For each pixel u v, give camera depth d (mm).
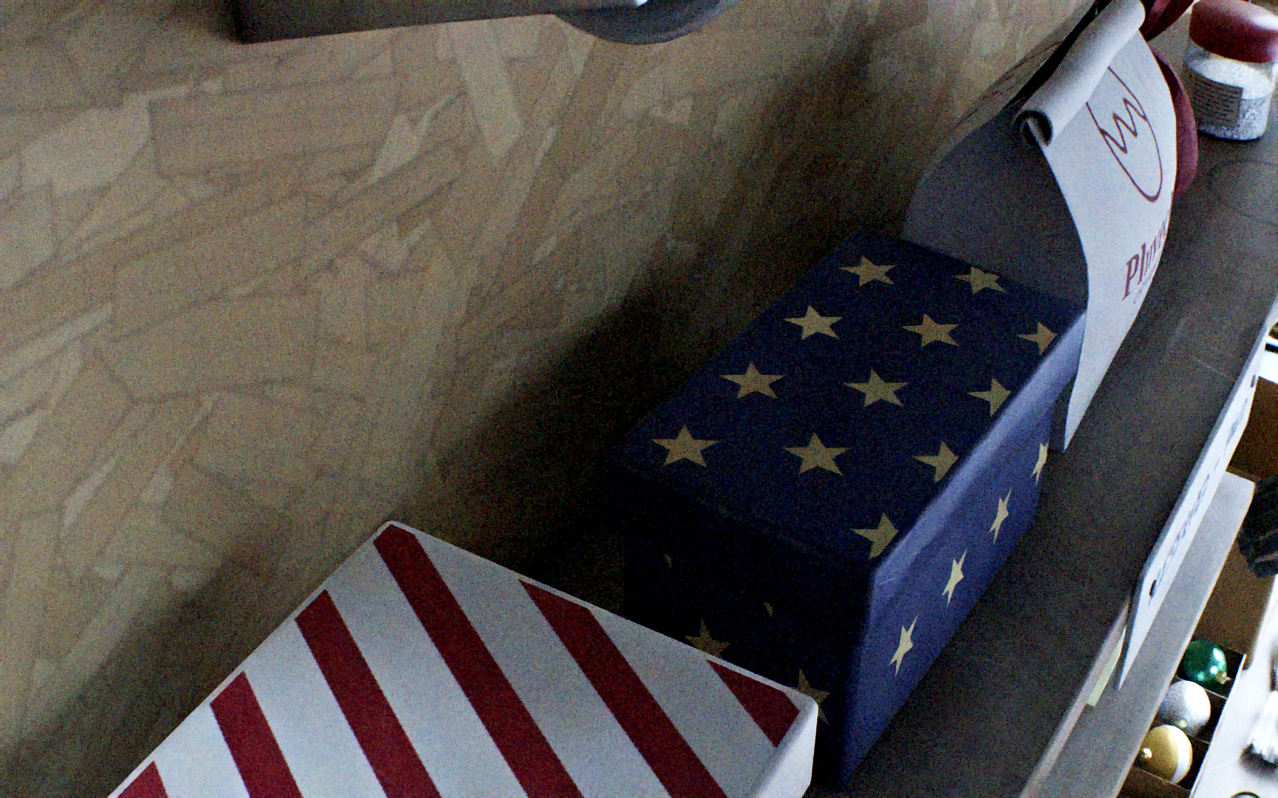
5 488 341
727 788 349
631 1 292
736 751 357
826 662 465
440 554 408
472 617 390
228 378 396
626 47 511
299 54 380
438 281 462
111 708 394
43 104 316
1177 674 1501
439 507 501
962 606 539
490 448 517
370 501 467
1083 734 936
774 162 636
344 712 366
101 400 359
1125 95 629
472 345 489
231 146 370
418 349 465
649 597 499
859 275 555
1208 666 1447
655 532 477
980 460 486
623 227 547
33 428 343
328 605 393
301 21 344
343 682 373
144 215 352
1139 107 634
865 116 704
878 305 540
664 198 566
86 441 359
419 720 364
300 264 406
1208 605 1500
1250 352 670
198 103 356
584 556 576
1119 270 596
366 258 430
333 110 398
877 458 474
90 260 342
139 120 341
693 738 360
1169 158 646
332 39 388
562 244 516
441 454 493
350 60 397
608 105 513
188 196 363
